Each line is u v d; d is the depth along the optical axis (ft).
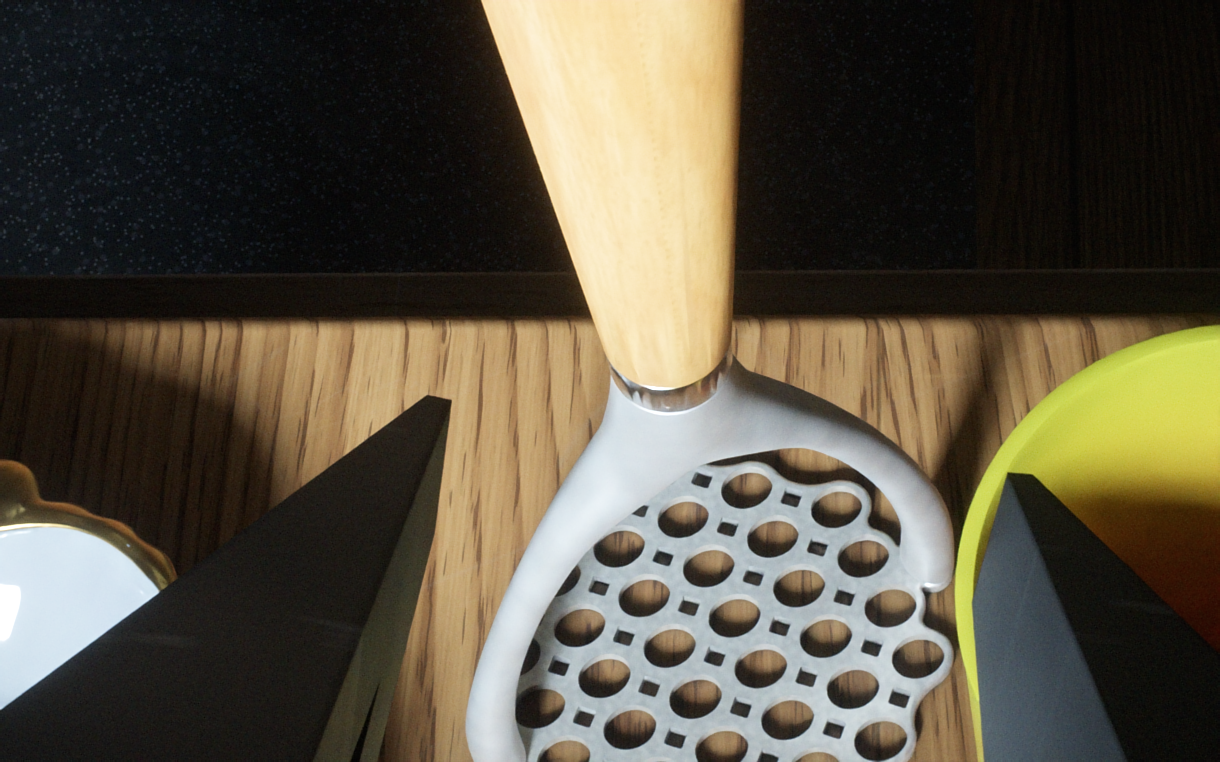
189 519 1.911
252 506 1.911
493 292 2.084
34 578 1.823
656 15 1.150
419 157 6.114
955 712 1.814
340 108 6.179
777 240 5.966
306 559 0.547
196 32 6.287
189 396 1.947
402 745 1.835
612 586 1.856
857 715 1.808
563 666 1.848
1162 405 1.488
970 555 1.408
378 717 0.587
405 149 6.125
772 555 1.867
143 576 1.788
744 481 1.890
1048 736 0.572
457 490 1.904
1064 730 0.562
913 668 1.828
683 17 1.161
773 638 1.833
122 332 1.971
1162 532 1.601
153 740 0.490
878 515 1.873
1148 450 1.522
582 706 1.825
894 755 1.806
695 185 1.286
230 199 6.110
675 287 1.362
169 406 1.946
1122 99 6.035
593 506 1.569
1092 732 0.545
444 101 6.165
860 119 6.066
